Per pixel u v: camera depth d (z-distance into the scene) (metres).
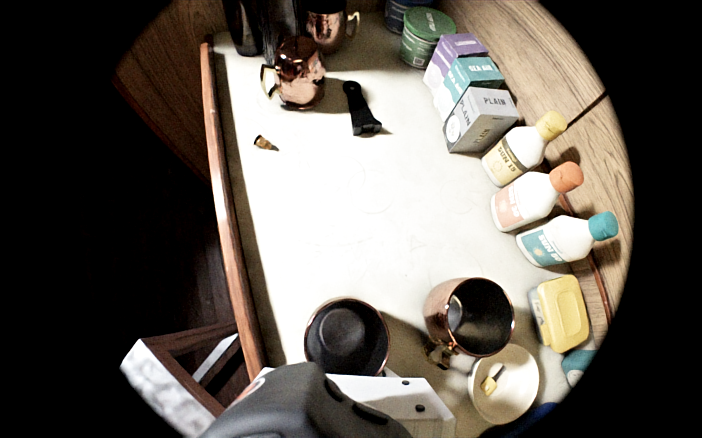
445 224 0.390
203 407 0.367
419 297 0.349
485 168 0.427
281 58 0.353
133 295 1.043
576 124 0.330
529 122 0.403
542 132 0.305
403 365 0.316
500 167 0.394
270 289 0.332
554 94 0.342
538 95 0.370
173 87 0.571
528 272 0.377
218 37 0.484
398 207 0.392
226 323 0.799
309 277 0.343
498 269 0.374
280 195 0.378
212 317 1.060
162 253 1.125
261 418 0.066
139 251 1.113
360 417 0.095
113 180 1.215
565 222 0.302
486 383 0.310
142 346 0.385
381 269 0.356
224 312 1.073
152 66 0.495
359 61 0.493
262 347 0.298
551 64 0.328
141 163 1.266
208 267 1.130
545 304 0.318
